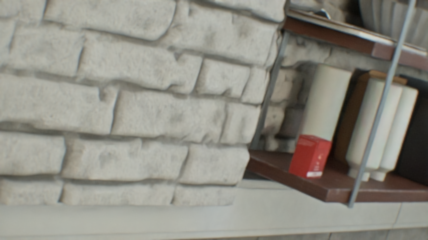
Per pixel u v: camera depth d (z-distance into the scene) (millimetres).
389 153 1871
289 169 1672
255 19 1539
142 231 1554
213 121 1528
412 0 1627
